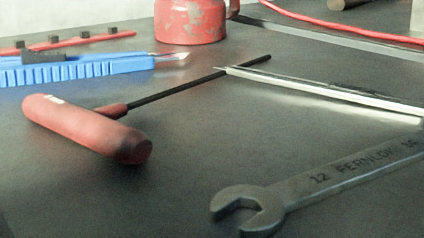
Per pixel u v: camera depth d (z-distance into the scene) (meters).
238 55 0.403
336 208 0.175
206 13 0.438
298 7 0.684
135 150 0.201
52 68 0.327
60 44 0.434
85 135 0.215
